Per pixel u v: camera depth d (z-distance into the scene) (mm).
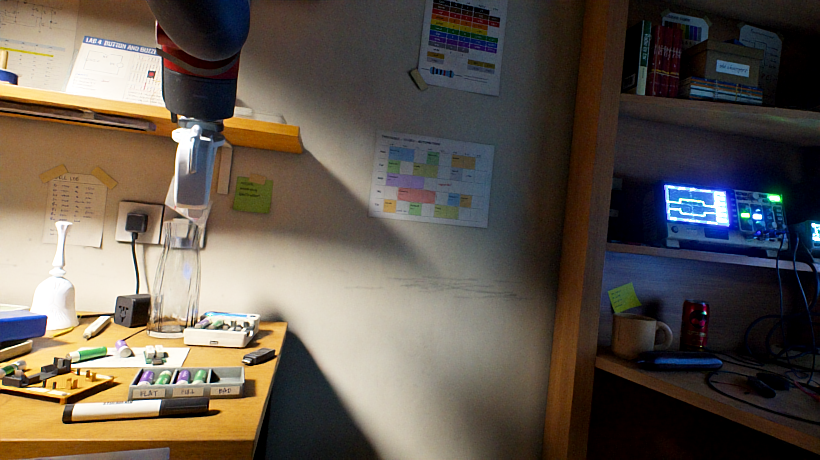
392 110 1080
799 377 1037
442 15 1107
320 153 1043
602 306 1179
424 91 1097
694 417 1240
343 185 1054
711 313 1253
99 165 944
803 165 1326
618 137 1191
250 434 479
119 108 747
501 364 1138
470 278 1121
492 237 1134
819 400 821
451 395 1109
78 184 935
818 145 1284
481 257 1128
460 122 1117
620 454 1189
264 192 1015
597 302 1060
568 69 1182
